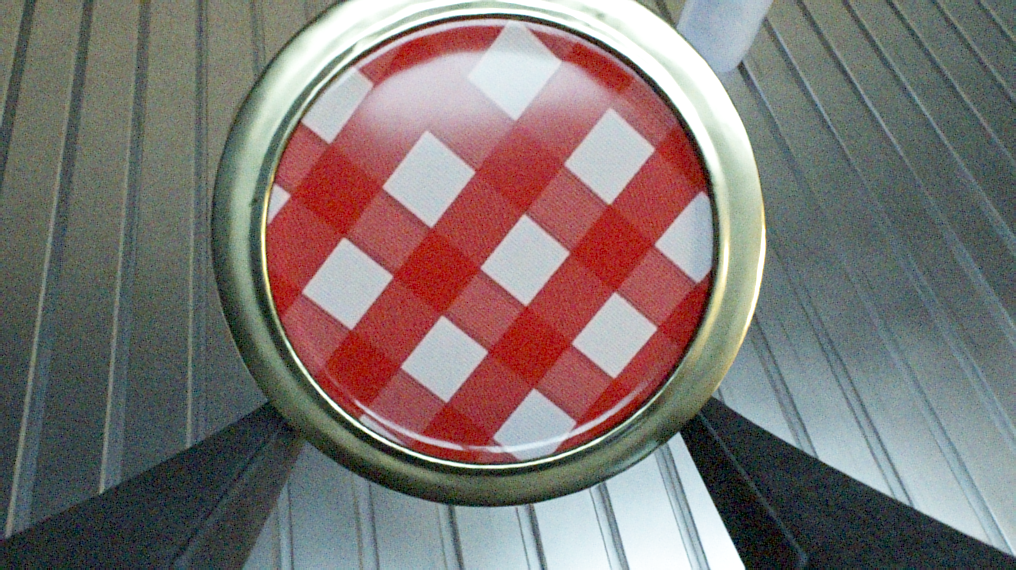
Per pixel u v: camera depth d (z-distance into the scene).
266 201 0.093
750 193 0.098
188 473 0.094
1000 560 0.077
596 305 0.102
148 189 0.439
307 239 0.097
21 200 0.428
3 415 0.360
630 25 0.091
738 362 0.407
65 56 0.492
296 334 0.099
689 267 0.102
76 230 0.420
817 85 0.534
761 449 0.103
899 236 0.464
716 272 0.100
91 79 0.482
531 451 0.105
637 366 0.104
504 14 0.090
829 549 0.078
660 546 0.351
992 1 0.604
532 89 0.094
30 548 0.077
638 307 0.102
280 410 0.099
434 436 0.104
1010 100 0.547
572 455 0.104
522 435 0.105
